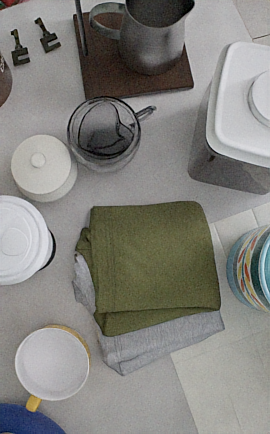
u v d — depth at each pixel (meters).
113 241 0.602
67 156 0.582
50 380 0.605
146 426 0.607
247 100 0.466
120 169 0.651
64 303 0.627
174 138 0.658
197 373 0.616
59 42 0.664
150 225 0.607
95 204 0.645
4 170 0.649
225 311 0.627
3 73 0.610
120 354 0.583
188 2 0.549
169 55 0.606
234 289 0.605
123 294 0.585
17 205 0.479
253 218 0.643
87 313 0.626
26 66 0.670
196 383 0.614
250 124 0.462
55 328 0.560
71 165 0.593
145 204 0.645
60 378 0.607
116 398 0.611
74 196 0.646
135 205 0.635
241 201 0.648
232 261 0.598
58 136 0.656
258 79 0.453
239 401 0.611
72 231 0.640
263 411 0.609
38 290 0.629
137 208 0.629
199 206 0.626
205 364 0.617
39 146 0.578
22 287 0.629
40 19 0.673
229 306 0.628
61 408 0.609
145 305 0.575
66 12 0.682
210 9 0.685
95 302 0.591
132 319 0.585
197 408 0.609
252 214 0.644
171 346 0.597
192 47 0.676
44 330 0.609
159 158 0.654
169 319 0.584
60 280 0.631
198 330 0.584
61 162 0.578
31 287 0.629
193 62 0.673
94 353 0.619
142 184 0.649
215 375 0.615
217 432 0.605
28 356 0.605
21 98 0.663
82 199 0.645
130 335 0.593
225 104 0.464
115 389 0.613
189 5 0.550
